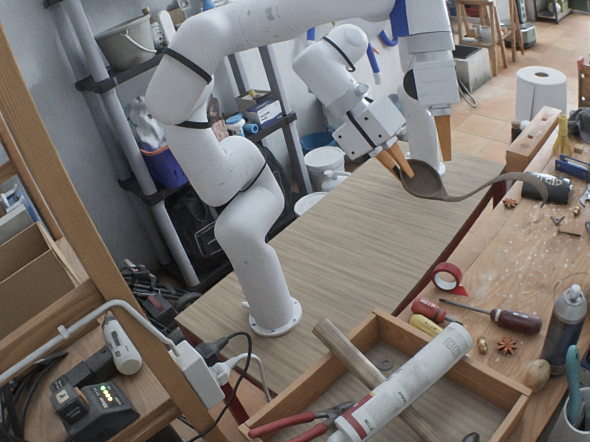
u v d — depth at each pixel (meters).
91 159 2.183
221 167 0.834
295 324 1.021
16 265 0.929
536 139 1.085
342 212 1.328
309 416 0.606
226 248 0.902
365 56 3.102
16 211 0.929
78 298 0.519
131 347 0.777
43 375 0.791
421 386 0.538
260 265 0.921
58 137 2.036
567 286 0.680
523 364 0.600
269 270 0.938
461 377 0.597
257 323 1.043
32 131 0.417
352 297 1.045
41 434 0.701
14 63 0.381
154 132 1.998
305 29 0.624
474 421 0.551
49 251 0.804
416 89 0.599
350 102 0.757
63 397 0.634
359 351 0.639
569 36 4.192
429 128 1.245
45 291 0.821
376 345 0.727
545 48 3.976
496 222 0.881
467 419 0.559
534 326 0.618
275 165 2.442
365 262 1.128
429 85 0.588
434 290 0.793
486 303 0.725
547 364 0.535
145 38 1.707
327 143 2.941
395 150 0.784
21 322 0.806
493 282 0.757
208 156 0.818
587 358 0.492
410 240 1.143
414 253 1.099
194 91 0.677
